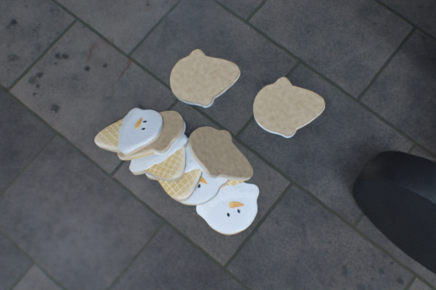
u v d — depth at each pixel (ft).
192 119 3.173
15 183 3.091
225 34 3.312
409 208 2.489
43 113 3.198
